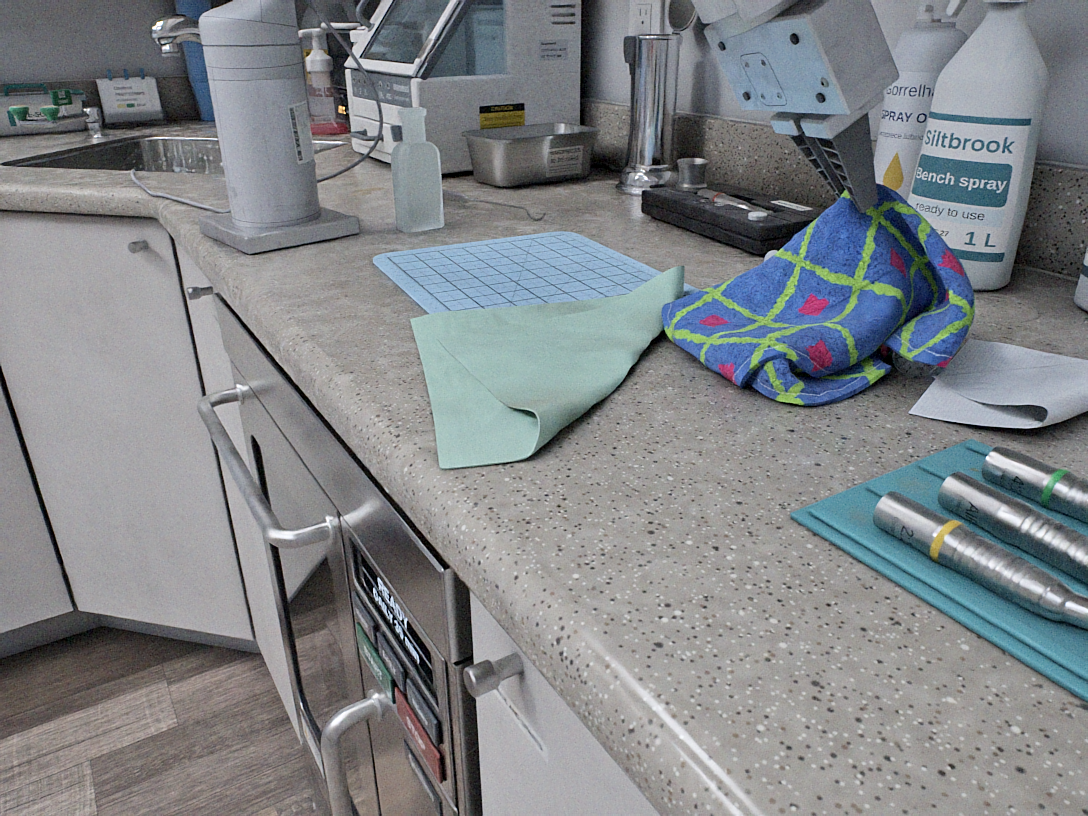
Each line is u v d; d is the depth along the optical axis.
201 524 1.397
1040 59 0.627
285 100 0.809
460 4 1.113
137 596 1.514
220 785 1.333
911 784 0.254
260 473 0.968
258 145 0.813
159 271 1.199
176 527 1.414
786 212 0.833
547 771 0.417
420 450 0.451
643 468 0.430
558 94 1.233
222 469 1.320
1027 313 0.642
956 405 0.494
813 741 0.269
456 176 1.201
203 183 1.170
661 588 0.341
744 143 1.010
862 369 0.524
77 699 1.504
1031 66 0.621
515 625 0.352
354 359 0.569
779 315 0.561
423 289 0.700
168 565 1.459
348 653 0.746
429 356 0.569
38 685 1.537
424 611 0.502
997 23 0.632
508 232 0.893
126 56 1.815
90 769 1.364
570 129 1.210
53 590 1.537
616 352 0.554
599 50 1.242
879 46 0.431
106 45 1.788
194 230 0.920
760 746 0.267
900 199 0.514
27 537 1.478
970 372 0.535
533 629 0.338
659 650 0.308
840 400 0.502
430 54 1.112
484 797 0.519
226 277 0.774
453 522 0.398
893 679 0.293
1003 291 0.692
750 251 0.800
